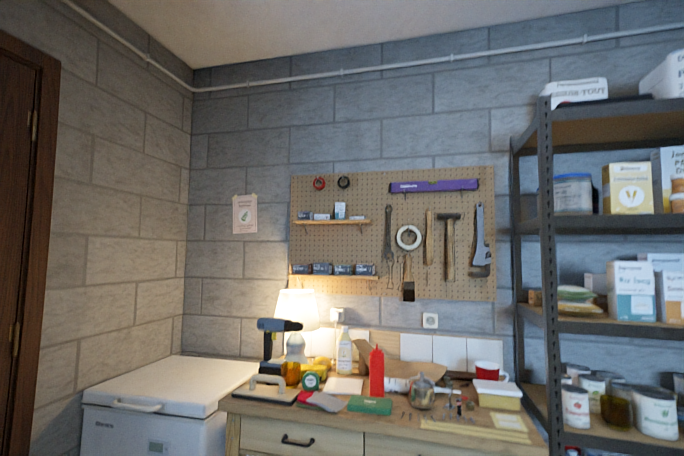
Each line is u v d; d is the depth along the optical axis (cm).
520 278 151.1
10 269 115.8
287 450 116.0
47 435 127.0
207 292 191.1
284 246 181.5
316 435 113.9
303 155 182.9
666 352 137.2
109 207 150.3
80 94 138.8
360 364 147.5
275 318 143.2
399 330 163.4
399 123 171.0
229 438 121.6
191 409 124.9
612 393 124.9
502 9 152.6
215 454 130.0
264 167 188.1
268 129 189.4
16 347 116.4
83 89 140.1
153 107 174.7
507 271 153.5
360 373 147.2
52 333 128.1
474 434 99.9
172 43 180.0
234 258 188.6
